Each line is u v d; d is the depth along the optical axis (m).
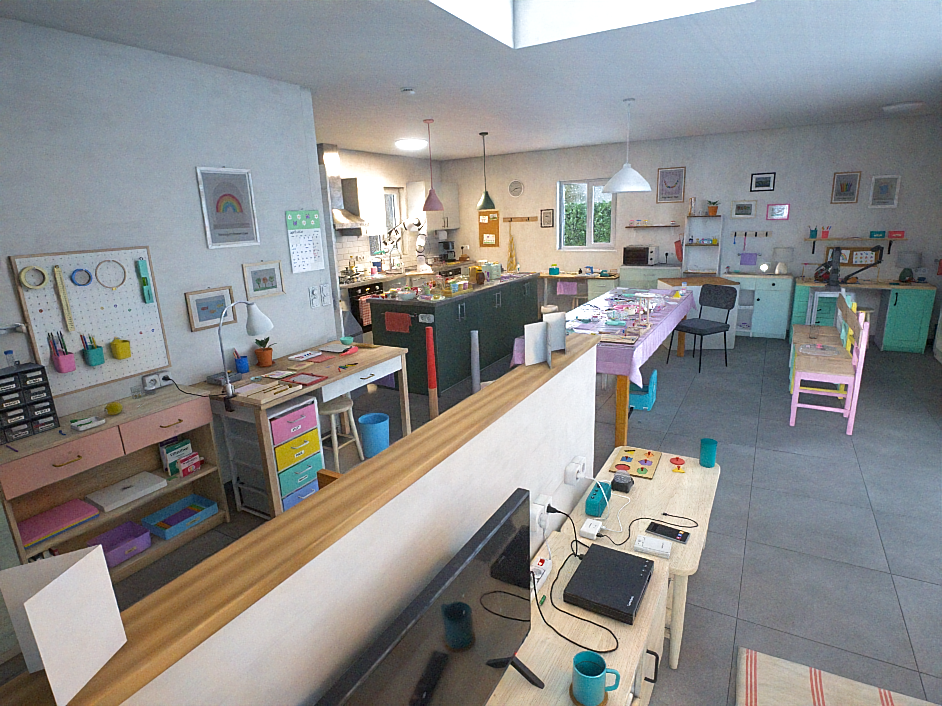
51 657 0.569
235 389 2.897
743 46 2.985
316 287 3.790
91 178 2.482
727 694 1.799
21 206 2.256
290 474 2.904
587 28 2.690
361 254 7.205
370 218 6.803
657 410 4.383
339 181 6.404
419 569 1.196
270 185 3.371
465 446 1.329
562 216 7.957
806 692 1.779
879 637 1.999
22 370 2.203
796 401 3.909
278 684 0.852
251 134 3.213
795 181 6.283
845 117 5.598
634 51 3.024
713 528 2.744
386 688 0.840
